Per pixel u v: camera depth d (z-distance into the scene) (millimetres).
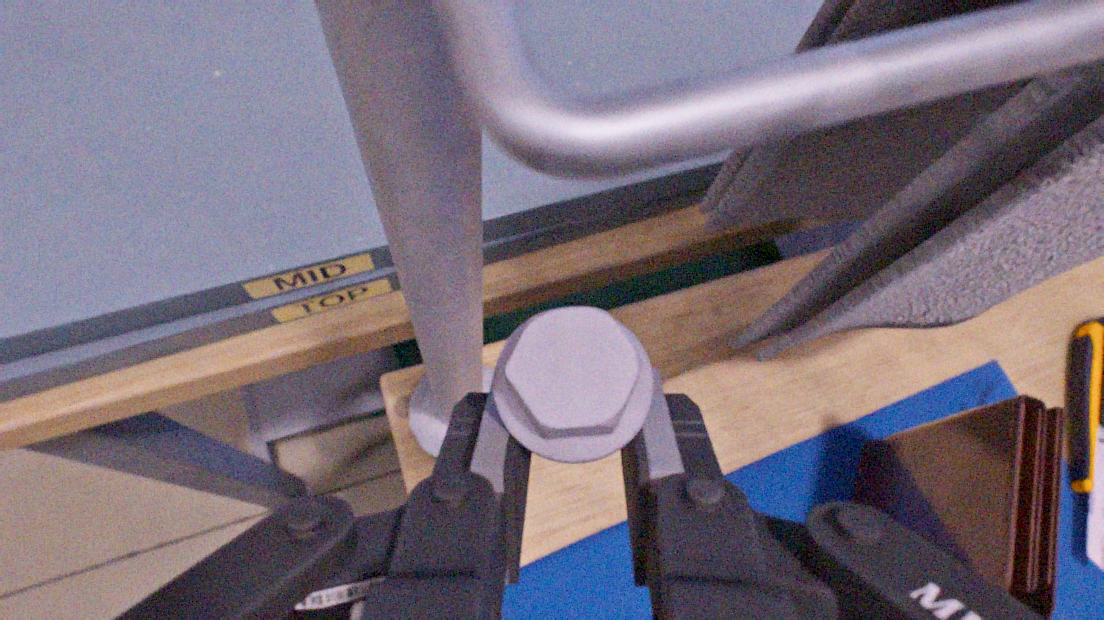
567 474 364
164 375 424
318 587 82
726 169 279
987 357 412
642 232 491
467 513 87
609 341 100
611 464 368
